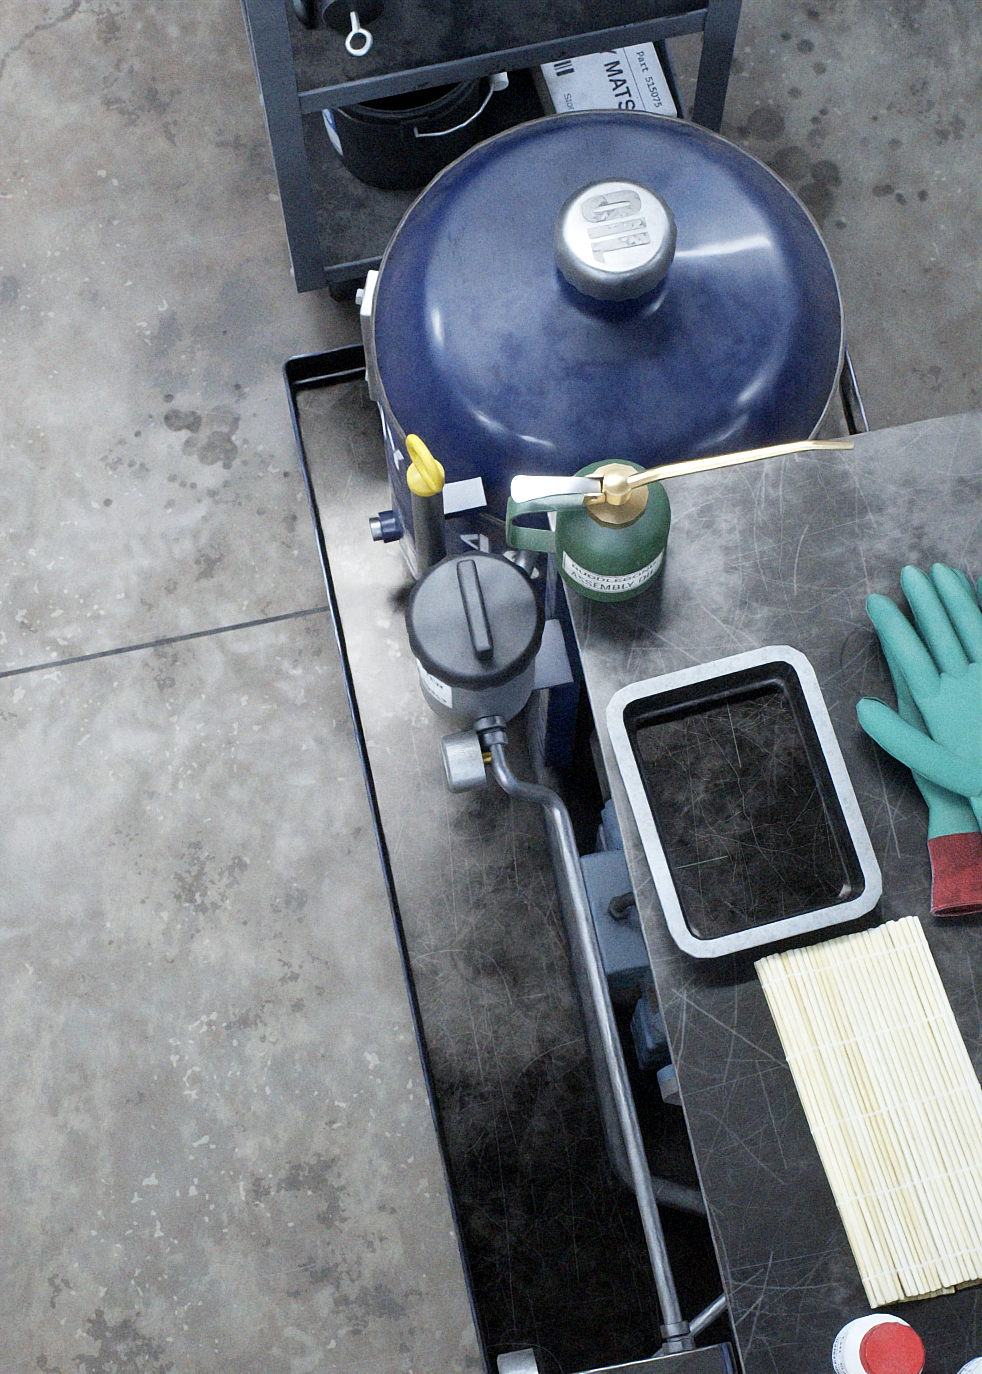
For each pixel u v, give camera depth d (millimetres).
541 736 2429
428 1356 2533
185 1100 2616
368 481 2679
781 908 1759
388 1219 2571
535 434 2065
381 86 2328
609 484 1704
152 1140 2607
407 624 1875
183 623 2750
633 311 2044
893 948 1739
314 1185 2584
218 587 2758
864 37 2879
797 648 1808
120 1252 2580
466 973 2536
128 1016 2642
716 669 1777
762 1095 1728
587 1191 2472
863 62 2871
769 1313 1690
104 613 2759
